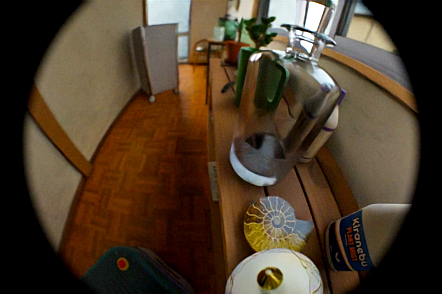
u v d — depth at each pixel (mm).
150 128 1091
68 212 423
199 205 703
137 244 484
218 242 418
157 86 1317
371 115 161
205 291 374
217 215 495
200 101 1458
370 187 158
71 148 512
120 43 886
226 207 168
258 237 130
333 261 94
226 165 216
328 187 195
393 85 92
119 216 562
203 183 802
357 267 60
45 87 280
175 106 1355
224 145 245
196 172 850
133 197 665
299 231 133
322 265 102
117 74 1000
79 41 411
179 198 716
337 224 120
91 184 642
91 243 393
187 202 706
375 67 143
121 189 681
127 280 225
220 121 293
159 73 1233
